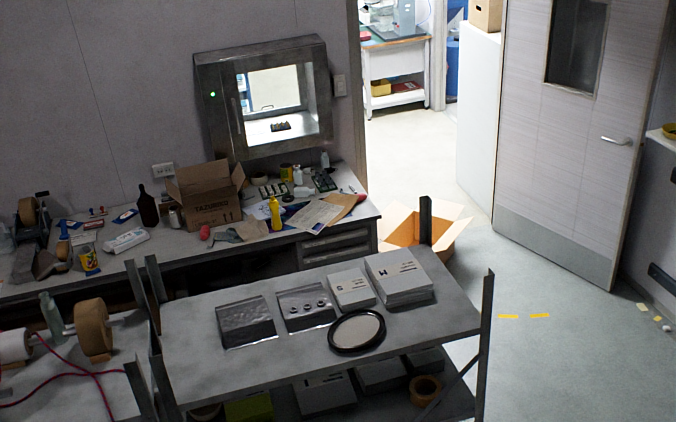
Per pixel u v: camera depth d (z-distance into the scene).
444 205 4.369
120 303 3.837
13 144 3.413
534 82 3.750
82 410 1.756
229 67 3.295
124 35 3.273
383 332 1.911
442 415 2.094
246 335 1.925
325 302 2.017
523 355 3.510
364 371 2.211
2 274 3.237
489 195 4.622
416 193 5.091
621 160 3.459
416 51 6.167
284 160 3.881
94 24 3.209
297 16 3.450
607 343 3.530
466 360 3.517
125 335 2.005
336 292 2.044
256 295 2.116
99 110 3.437
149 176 3.708
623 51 3.211
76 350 1.966
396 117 6.386
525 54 3.728
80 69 3.303
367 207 3.468
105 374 1.866
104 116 3.461
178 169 3.452
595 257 3.863
